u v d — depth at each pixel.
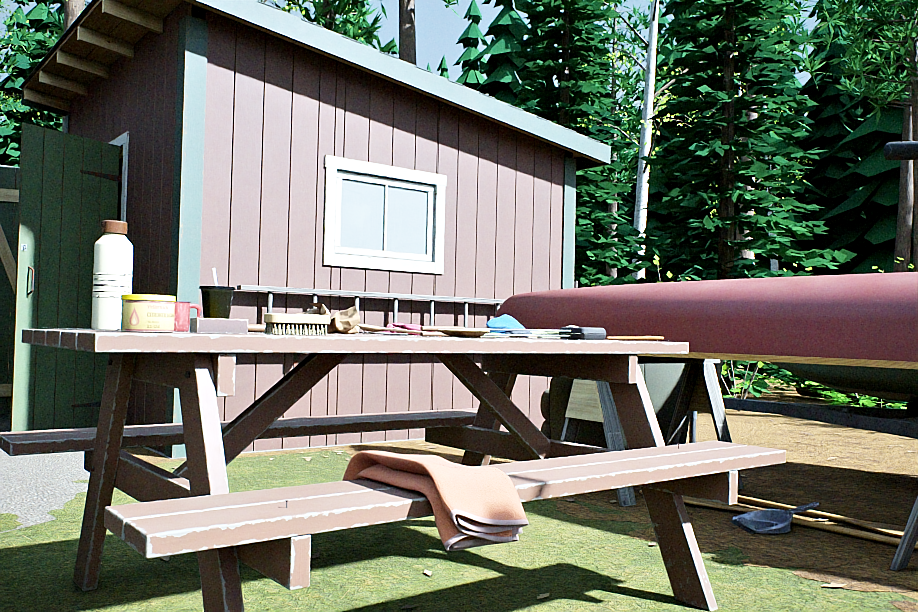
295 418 2.871
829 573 2.630
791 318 3.023
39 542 2.788
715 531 3.175
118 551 2.700
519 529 1.601
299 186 5.134
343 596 2.298
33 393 5.098
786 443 5.912
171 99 4.891
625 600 2.321
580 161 6.879
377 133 5.497
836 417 4.402
